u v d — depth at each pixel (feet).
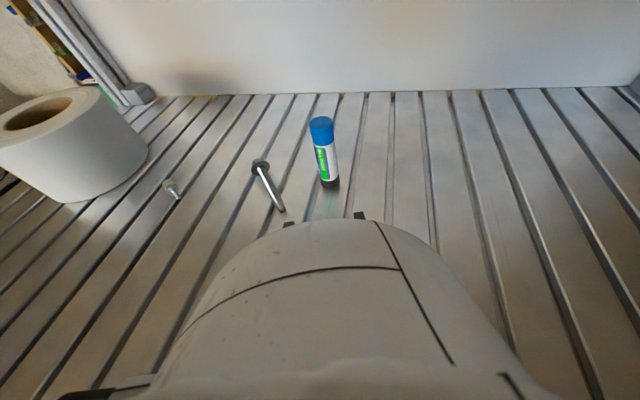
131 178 1.263
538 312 0.661
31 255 1.016
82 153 1.076
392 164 1.144
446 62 1.311
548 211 0.848
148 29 1.486
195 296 0.846
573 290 0.684
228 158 1.268
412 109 1.340
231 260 0.221
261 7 1.279
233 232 0.961
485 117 1.218
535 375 0.581
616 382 0.556
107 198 1.186
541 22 1.110
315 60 1.436
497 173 0.983
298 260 0.172
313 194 1.087
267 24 1.337
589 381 0.585
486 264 0.797
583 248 0.753
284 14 1.284
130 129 1.302
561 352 0.602
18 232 1.113
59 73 4.751
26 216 1.177
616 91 1.247
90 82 3.379
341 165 1.127
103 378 0.717
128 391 0.172
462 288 0.177
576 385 0.561
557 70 1.241
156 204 1.117
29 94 5.364
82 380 0.695
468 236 0.826
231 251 0.906
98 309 0.834
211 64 1.584
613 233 0.771
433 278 0.164
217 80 1.667
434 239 0.876
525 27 1.135
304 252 0.179
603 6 1.032
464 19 1.155
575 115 1.144
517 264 0.748
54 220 1.134
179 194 1.143
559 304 0.695
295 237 0.202
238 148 1.315
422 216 0.899
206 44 1.488
